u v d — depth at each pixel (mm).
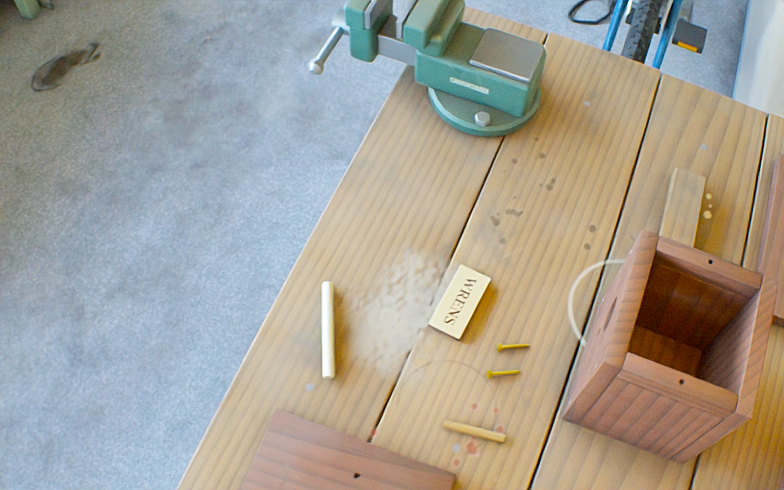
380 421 706
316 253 787
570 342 745
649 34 1307
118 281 1762
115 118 1995
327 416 706
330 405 711
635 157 854
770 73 1667
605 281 778
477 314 758
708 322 673
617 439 695
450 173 837
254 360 731
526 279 777
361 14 783
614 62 923
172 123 1987
